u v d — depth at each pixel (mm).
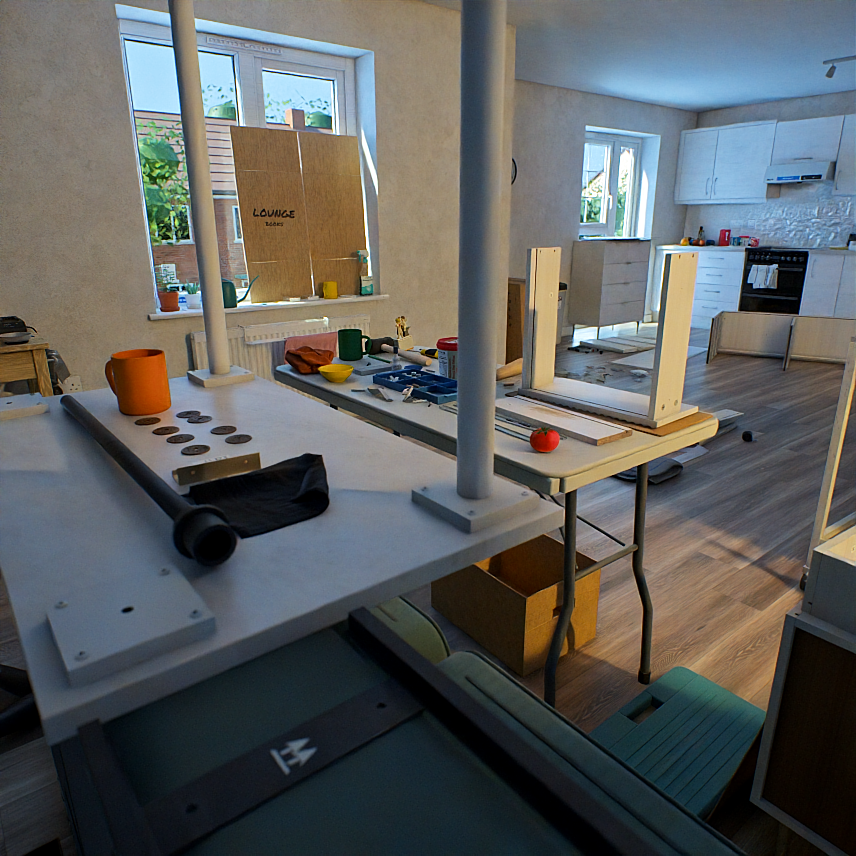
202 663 462
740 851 604
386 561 585
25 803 1356
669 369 1387
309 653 494
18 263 2774
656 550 2385
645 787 673
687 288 1359
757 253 6652
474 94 564
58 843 1214
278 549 608
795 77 5655
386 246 3913
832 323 5435
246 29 3147
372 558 590
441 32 3798
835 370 5236
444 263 4222
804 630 1038
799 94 6416
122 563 584
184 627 468
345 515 678
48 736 405
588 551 2380
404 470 800
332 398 1764
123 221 2988
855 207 6367
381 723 422
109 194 2926
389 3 3551
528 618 1672
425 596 2099
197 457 848
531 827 356
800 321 5554
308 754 397
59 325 2926
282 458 843
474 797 370
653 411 1388
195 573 567
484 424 658
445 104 3934
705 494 2872
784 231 6926
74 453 865
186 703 444
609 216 7237
